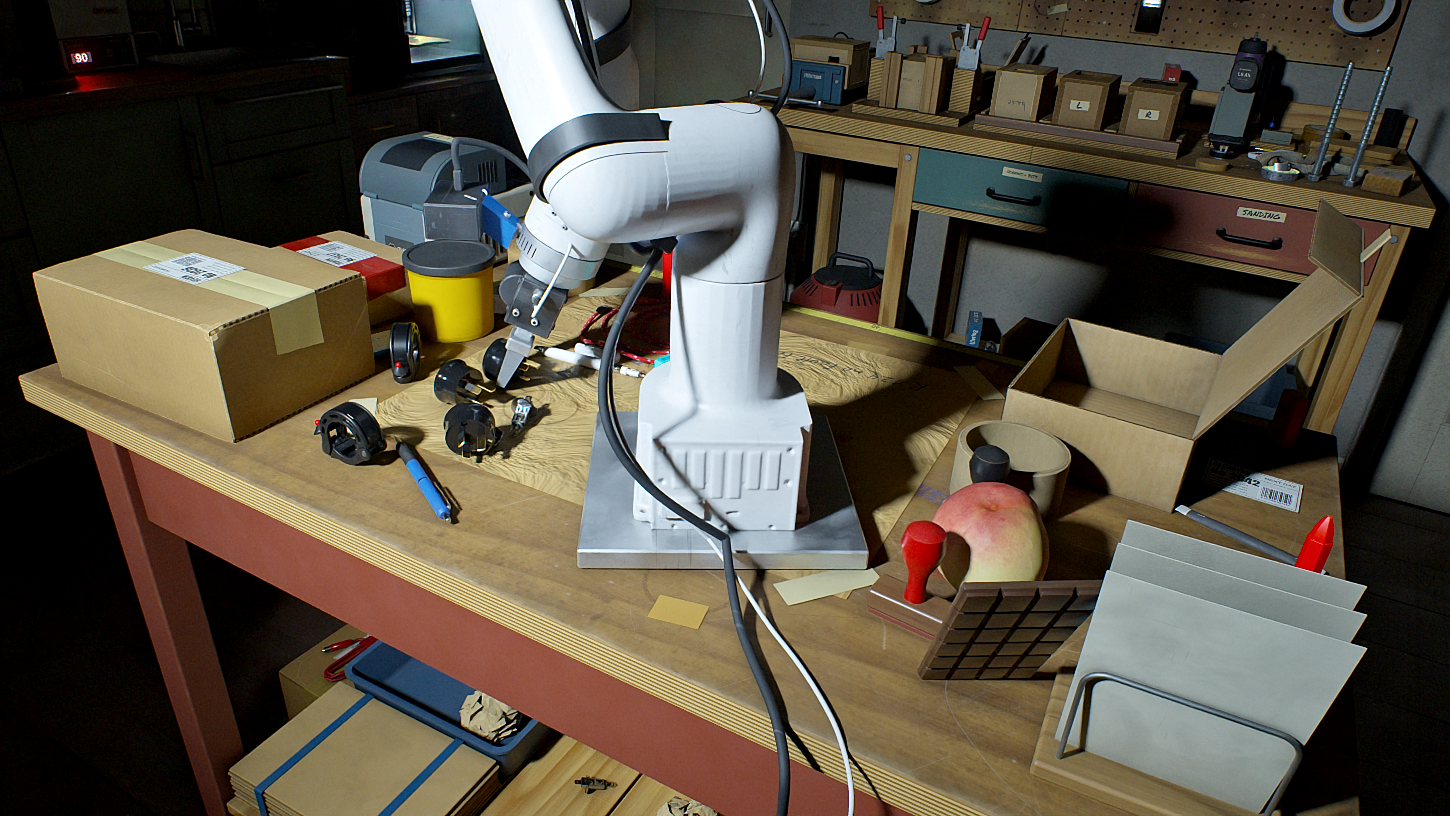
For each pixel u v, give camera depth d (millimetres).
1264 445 863
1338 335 1839
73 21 2090
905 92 2099
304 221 2578
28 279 1994
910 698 561
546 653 697
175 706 1075
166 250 882
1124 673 461
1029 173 1962
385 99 2895
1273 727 437
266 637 1791
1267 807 460
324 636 1802
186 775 1501
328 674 1513
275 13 2926
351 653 1555
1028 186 1974
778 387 705
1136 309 2555
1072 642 611
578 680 690
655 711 660
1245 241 1780
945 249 2658
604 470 738
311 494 720
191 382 769
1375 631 1960
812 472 750
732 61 2878
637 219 560
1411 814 1542
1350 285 630
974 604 449
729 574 624
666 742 668
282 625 1823
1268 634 403
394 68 2994
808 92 2158
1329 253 662
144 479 913
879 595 616
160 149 2176
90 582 1905
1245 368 745
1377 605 2038
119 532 962
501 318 1041
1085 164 1876
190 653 1032
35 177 1953
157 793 1468
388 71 3012
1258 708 433
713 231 628
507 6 551
